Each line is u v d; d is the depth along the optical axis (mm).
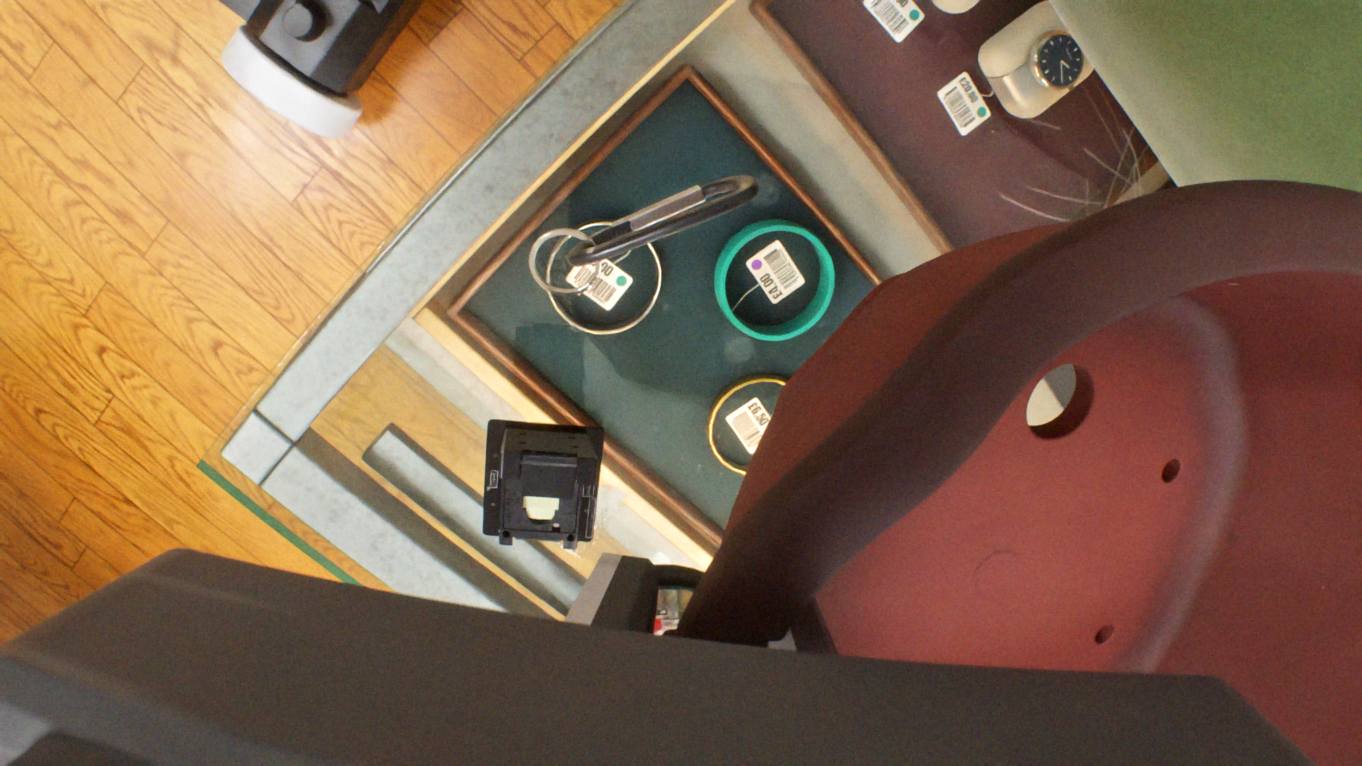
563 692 50
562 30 1093
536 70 1107
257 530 1286
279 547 1305
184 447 1209
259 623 51
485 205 291
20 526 1196
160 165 1046
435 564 342
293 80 876
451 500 357
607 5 1091
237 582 57
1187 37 223
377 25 882
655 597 113
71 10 931
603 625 90
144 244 1082
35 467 1165
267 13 835
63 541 1223
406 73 1074
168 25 976
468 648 54
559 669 53
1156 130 292
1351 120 205
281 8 829
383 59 1061
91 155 1015
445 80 1089
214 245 1106
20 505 1183
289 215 1114
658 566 345
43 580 1242
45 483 1179
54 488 1186
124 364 1140
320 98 906
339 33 854
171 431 1195
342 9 844
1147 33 236
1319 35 190
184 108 1024
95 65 970
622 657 56
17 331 1080
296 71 927
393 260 292
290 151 1081
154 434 1191
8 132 969
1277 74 210
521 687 50
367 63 935
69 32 942
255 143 1066
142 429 1183
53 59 950
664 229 263
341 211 1128
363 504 326
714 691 53
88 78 974
